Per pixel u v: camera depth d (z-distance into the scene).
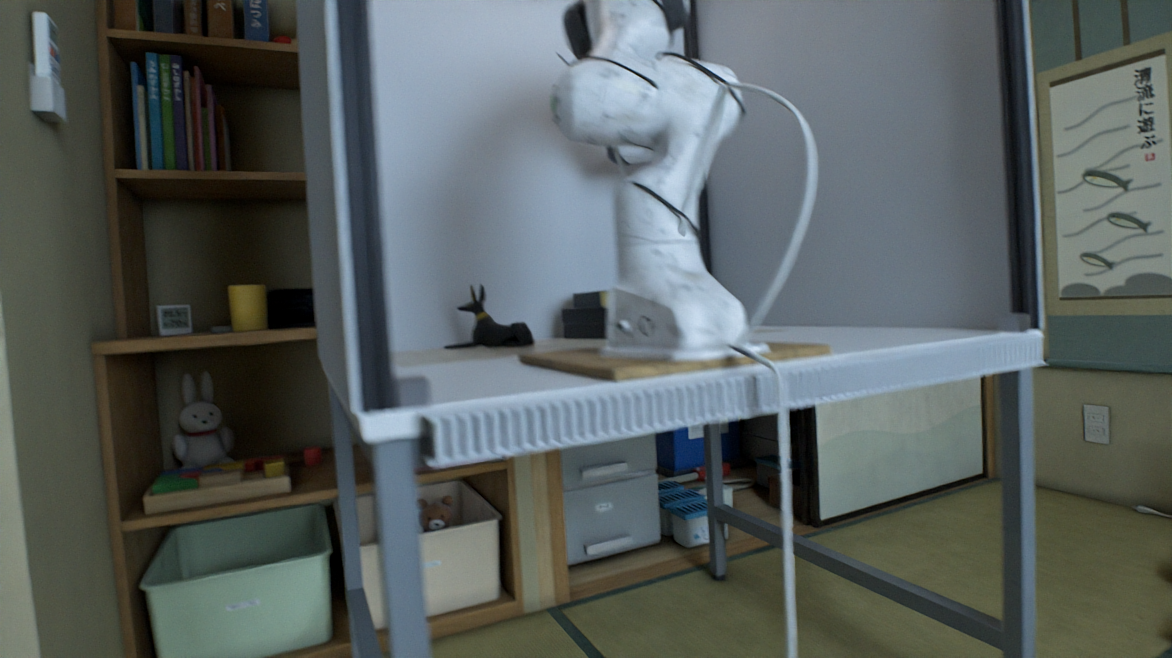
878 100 1.193
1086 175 2.069
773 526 1.526
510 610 1.581
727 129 0.835
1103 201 2.028
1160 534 1.778
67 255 1.103
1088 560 1.659
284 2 1.792
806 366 0.711
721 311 0.741
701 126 0.803
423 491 1.921
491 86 1.479
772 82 1.450
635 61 0.804
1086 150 2.062
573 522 1.873
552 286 1.548
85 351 1.166
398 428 0.549
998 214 1.002
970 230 1.048
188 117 1.502
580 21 1.019
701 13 1.671
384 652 1.445
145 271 1.633
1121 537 1.783
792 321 1.449
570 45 1.067
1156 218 1.898
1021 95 0.931
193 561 1.654
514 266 1.506
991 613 1.437
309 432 1.831
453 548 1.546
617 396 0.607
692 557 1.884
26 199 0.934
